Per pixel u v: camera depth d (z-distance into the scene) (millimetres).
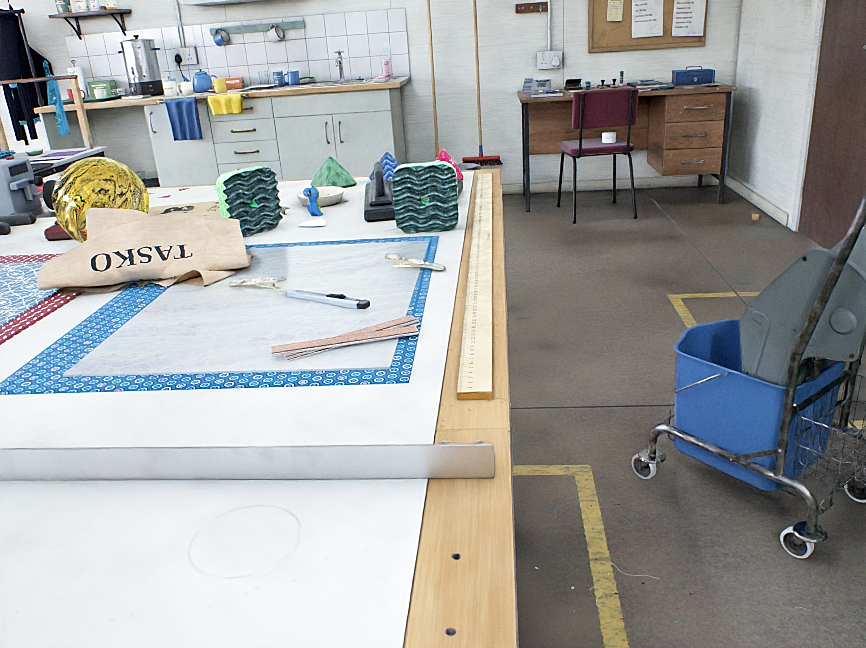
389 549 449
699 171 4699
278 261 1038
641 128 5124
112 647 388
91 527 489
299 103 4768
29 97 5355
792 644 1442
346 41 5112
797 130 3981
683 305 3161
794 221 4072
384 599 409
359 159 4881
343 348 734
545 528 1834
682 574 1648
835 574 1611
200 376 700
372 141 4826
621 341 2856
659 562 1690
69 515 503
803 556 1651
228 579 433
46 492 532
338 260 1022
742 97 4869
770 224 4244
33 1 5182
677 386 1846
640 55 4995
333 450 514
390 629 388
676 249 3913
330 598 413
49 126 5023
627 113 4352
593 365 2676
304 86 4853
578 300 3302
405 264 983
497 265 963
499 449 546
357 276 949
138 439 596
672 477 1997
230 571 439
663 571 1662
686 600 1574
